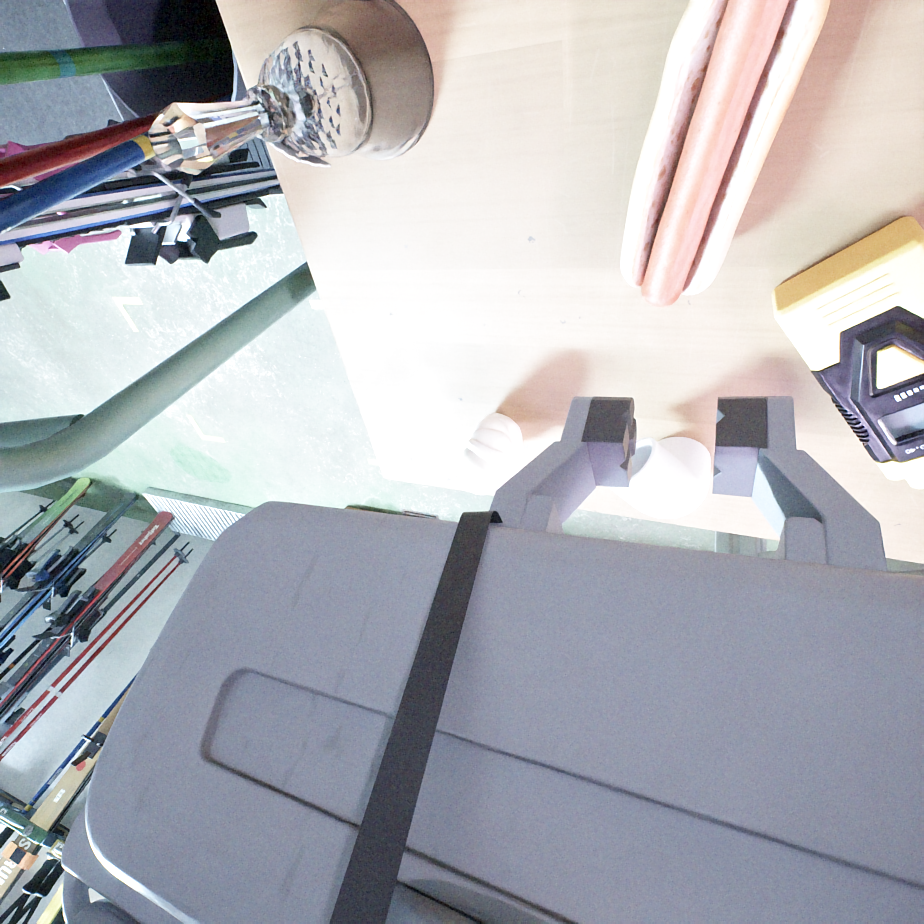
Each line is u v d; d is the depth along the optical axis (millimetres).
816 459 312
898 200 218
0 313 1908
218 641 103
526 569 91
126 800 87
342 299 356
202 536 2547
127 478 2494
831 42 194
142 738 94
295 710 91
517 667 81
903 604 70
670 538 1473
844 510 88
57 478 283
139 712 98
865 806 59
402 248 314
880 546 83
